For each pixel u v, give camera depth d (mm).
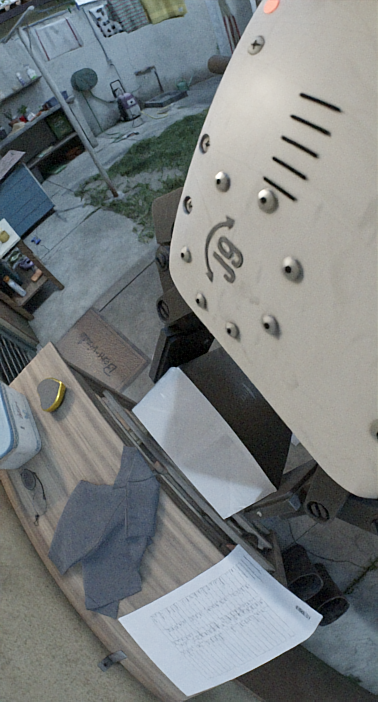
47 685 174
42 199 2429
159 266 114
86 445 504
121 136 3177
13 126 2461
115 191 2286
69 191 2764
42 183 3233
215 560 352
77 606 358
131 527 388
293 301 51
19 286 1783
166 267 113
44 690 162
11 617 257
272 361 63
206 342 136
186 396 111
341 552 810
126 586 360
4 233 1486
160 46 2909
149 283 1719
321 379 52
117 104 3342
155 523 396
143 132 3019
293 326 54
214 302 75
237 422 109
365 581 707
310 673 460
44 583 378
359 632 588
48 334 1808
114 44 2549
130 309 1672
